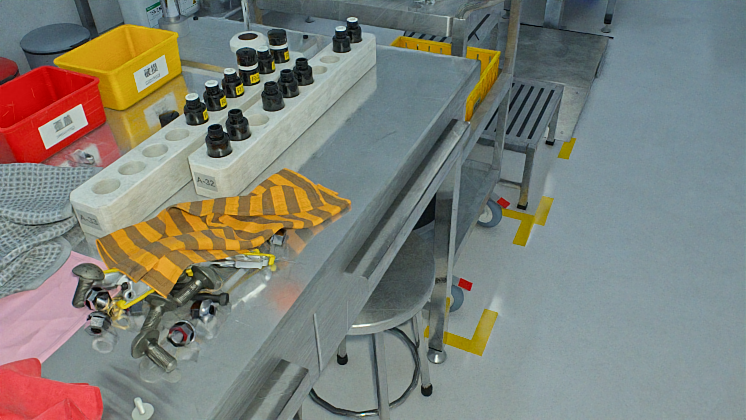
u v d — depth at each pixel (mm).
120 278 630
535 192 2092
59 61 938
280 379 610
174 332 572
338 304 746
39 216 693
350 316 797
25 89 907
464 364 1531
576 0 3551
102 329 583
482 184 1791
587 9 3434
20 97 902
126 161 748
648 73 2786
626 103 2569
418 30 1168
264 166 811
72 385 516
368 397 1462
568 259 1825
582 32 3149
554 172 2183
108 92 933
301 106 863
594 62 2794
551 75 2699
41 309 622
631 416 1405
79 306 614
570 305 1679
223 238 637
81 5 2590
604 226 1941
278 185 780
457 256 1583
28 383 506
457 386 1480
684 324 1617
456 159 1116
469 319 1648
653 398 1441
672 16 3322
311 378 725
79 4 2591
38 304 627
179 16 1147
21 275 658
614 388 1466
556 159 2248
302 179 787
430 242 1635
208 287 626
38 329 601
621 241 1883
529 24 3242
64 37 2299
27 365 540
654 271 1776
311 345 699
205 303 593
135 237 704
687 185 2103
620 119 2466
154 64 984
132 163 751
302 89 888
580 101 2529
